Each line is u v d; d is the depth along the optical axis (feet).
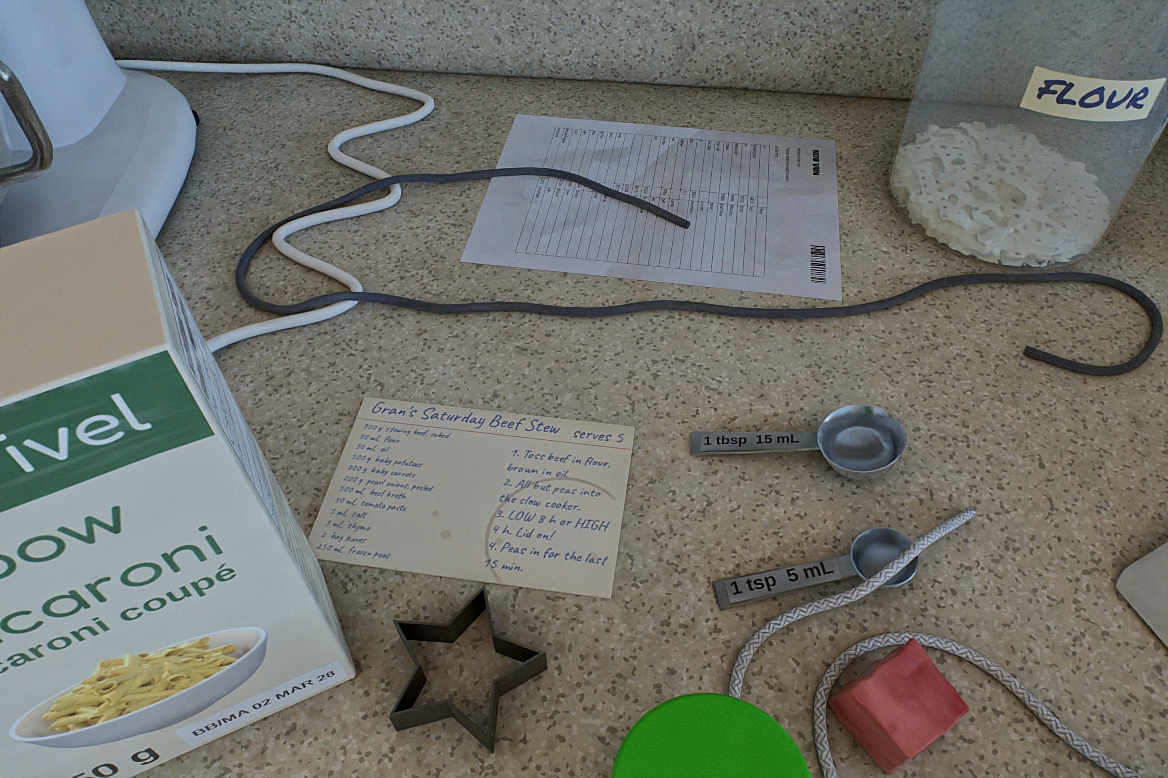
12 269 0.754
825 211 1.886
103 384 0.690
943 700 1.102
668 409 1.540
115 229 0.787
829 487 1.429
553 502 1.415
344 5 2.157
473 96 2.204
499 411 1.543
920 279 1.746
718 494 1.424
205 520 0.860
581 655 1.250
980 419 1.514
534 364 1.613
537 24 2.134
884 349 1.624
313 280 1.770
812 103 2.163
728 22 2.067
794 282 1.743
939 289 1.726
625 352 1.629
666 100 2.179
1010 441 1.483
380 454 1.482
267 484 0.993
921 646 1.136
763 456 1.471
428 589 1.321
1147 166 1.984
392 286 1.755
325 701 1.211
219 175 2.008
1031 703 1.176
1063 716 1.179
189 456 0.789
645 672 1.233
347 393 1.575
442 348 1.643
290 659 1.119
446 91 2.222
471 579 1.328
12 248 0.773
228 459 0.813
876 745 1.105
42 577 0.808
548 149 2.048
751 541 1.366
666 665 1.239
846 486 1.430
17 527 0.752
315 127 2.128
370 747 1.169
